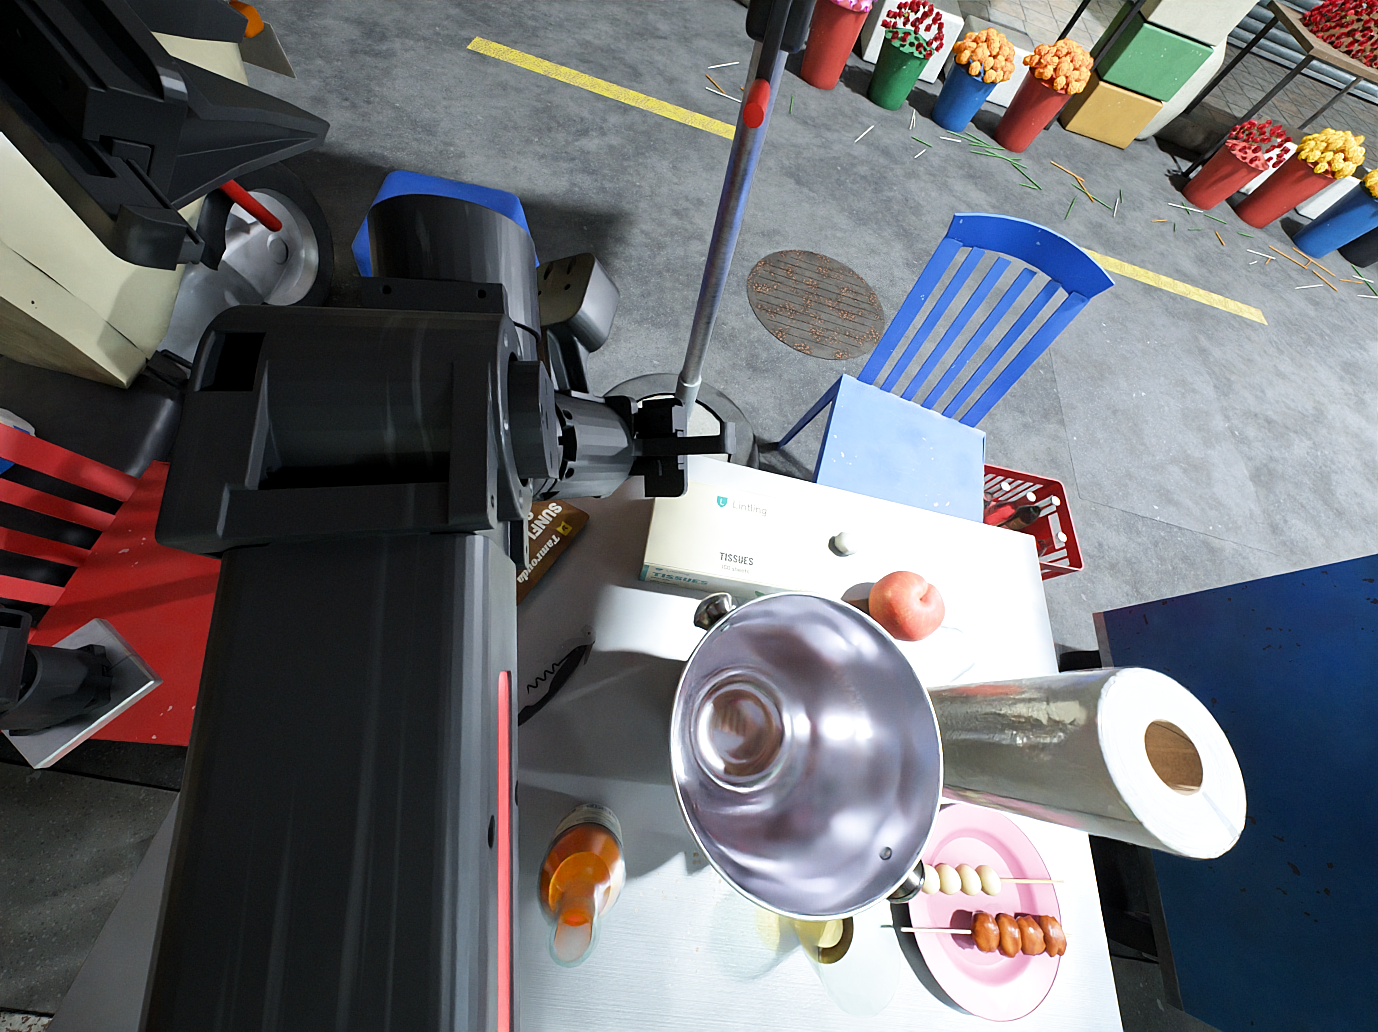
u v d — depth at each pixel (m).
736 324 1.743
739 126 0.601
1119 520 1.724
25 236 0.710
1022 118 2.665
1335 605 0.825
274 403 0.100
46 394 0.889
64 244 0.746
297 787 0.084
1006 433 1.794
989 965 0.450
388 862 0.083
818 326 1.823
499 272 0.179
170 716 0.632
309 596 0.093
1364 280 3.071
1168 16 2.607
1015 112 2.675
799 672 0.471
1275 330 2.557
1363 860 0.728
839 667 0.421
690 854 0.442
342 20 2.021
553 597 0.514
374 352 0.106
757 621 0.396
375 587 0.096
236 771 0.082
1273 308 2.658
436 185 0.997
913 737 0.354
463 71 2.045
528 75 2.131
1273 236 3.075
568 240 1.747
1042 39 3.380
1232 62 3.061
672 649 0.517
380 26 2.058
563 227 1.770
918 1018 0.426
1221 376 2.260
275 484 0.101
